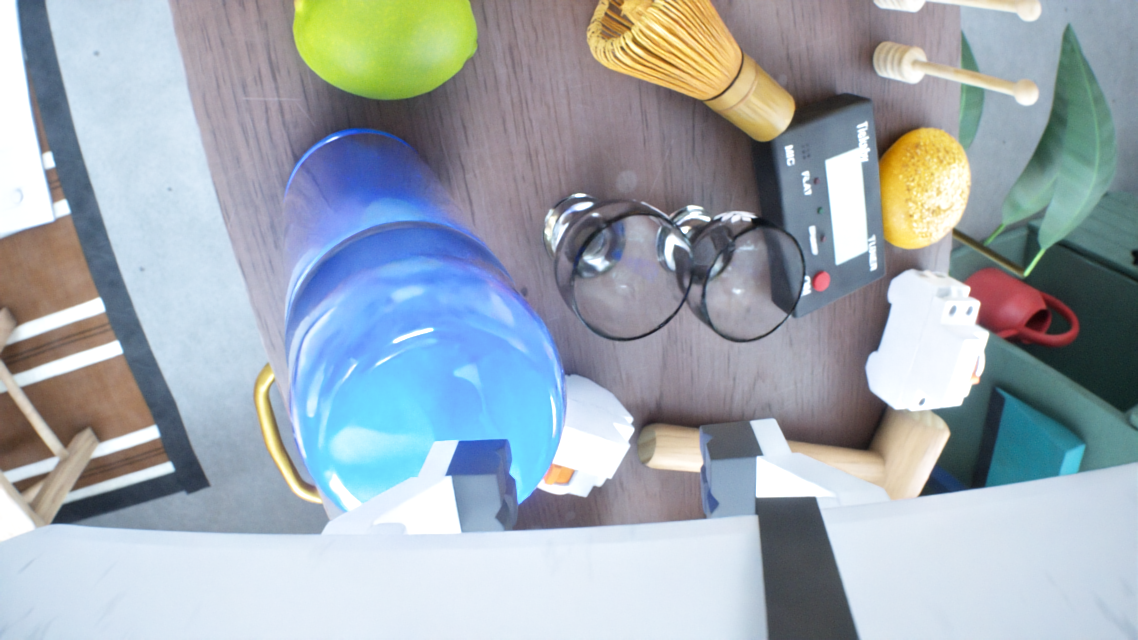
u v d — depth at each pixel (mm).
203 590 83
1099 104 483
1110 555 70
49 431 960
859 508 90
